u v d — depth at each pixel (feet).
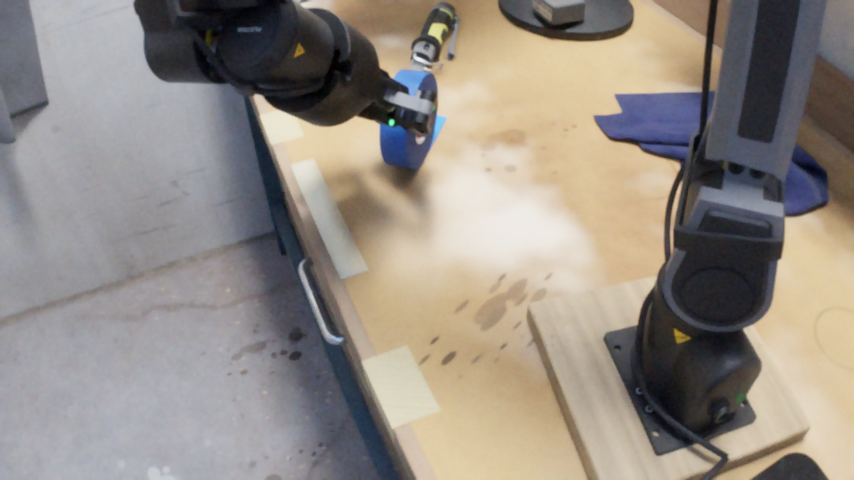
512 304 1.639
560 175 1.995
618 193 1.934
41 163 4.346
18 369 4.663
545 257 1.752
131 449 4.224
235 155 5.134
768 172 0.921
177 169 4.969
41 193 4.499
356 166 2.036
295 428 4.416
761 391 1.353
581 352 1.457
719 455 1.203
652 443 1.270
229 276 5.446
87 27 3.889
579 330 1.502
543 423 1.394
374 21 2.756
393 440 1.450
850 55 2.062
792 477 1.189
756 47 0.804
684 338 1.195
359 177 1.998
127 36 4.080
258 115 2.330
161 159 4.843
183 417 4.446
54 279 5.051
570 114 2.230
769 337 1.533
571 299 1.569
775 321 1.569
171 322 5.080
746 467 1.279
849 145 2.108
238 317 5.128
